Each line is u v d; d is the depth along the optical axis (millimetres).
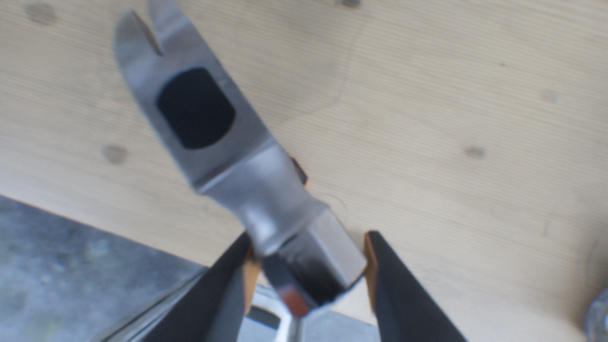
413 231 406
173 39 95
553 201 402
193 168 86
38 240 1336
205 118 87
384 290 83
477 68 418
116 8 442
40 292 1320
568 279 395
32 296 1320
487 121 413
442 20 425
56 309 1312
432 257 402
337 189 413
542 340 391
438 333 66
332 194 413
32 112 435
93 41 440
